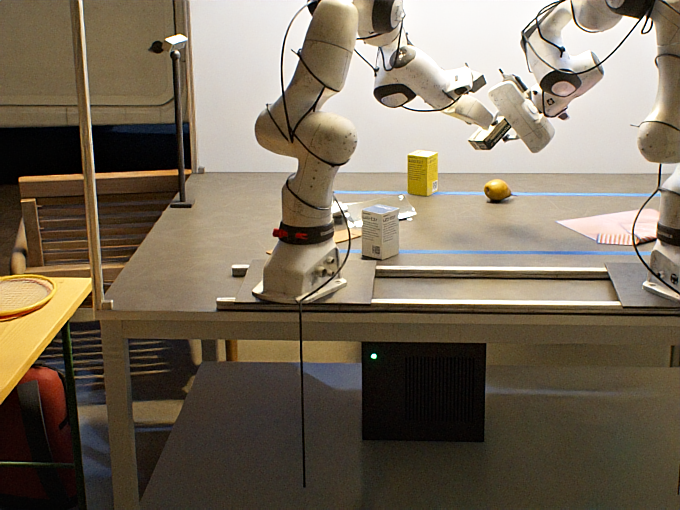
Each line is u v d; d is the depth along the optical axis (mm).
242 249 3165
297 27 3767
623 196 3591
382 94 3151
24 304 3031
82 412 4251
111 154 7809
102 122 6277
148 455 3945
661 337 2709
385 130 3844
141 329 2781
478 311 2720
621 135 3803
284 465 3362
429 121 3827
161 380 4497
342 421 3614
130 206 4071
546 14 3037
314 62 2705
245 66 3813
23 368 2683
